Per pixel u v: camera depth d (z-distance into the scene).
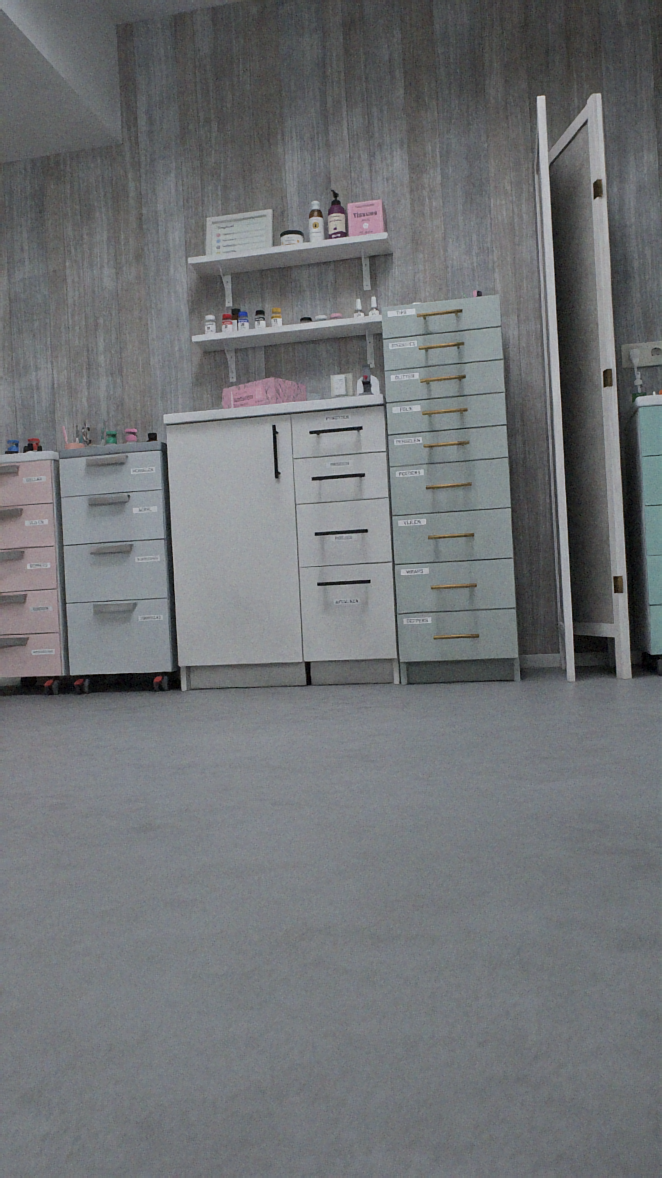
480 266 3.272
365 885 0.906
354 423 2.908
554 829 1.078
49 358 3.605
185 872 0.981
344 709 2.321
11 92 3.147
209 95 3.464
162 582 3.042
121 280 3.542
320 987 0.675
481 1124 0.491
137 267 3.528
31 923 0.845
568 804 1.197
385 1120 0.500
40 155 3.594
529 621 3.250
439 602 2.820
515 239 3.247
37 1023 0.639
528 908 0.818
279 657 2.964
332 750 1.712
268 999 0.659
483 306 2.785
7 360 3.641
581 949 0.720
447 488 2.812
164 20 3.497
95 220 3.561
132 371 3.537
